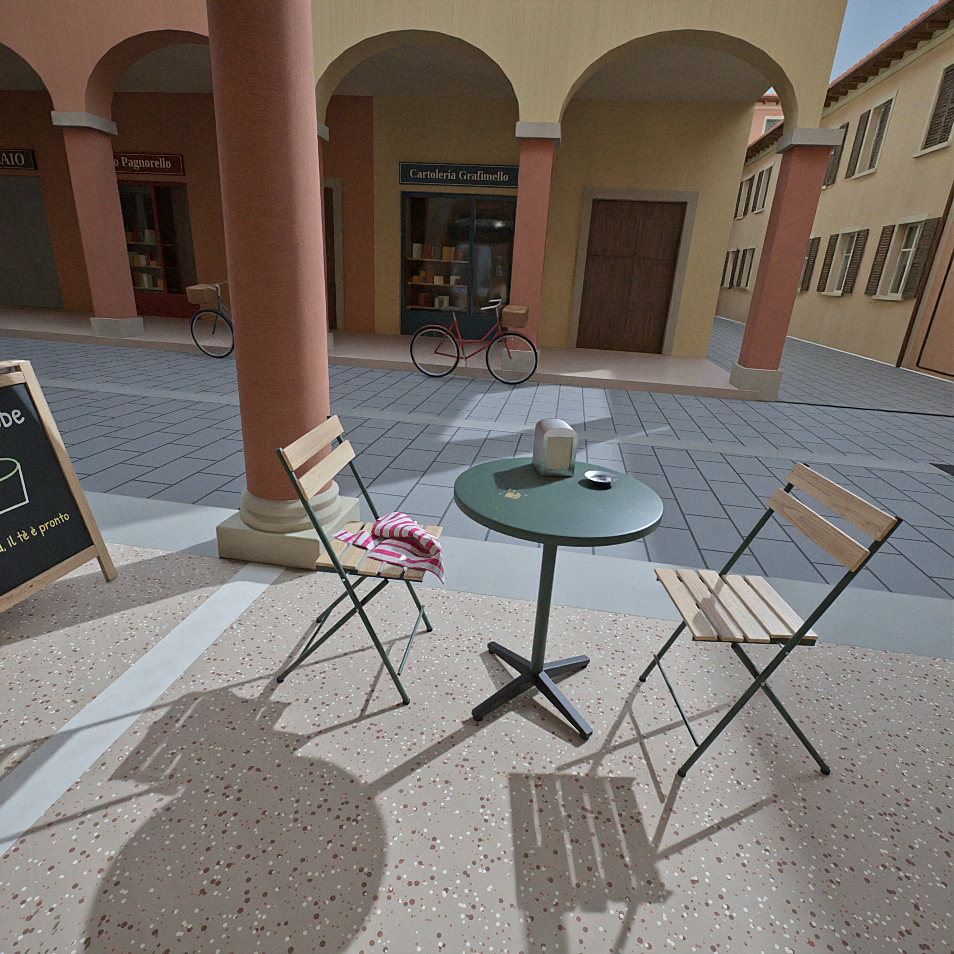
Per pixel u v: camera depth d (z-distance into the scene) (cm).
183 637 200.5
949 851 139.4
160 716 165.9
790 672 201.1
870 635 225.6
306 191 213.6
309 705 173.3
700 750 153.0
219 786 145.1
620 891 125.8
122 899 118.6
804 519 154.0
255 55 191.1
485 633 212.7
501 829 138.3
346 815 139.5
